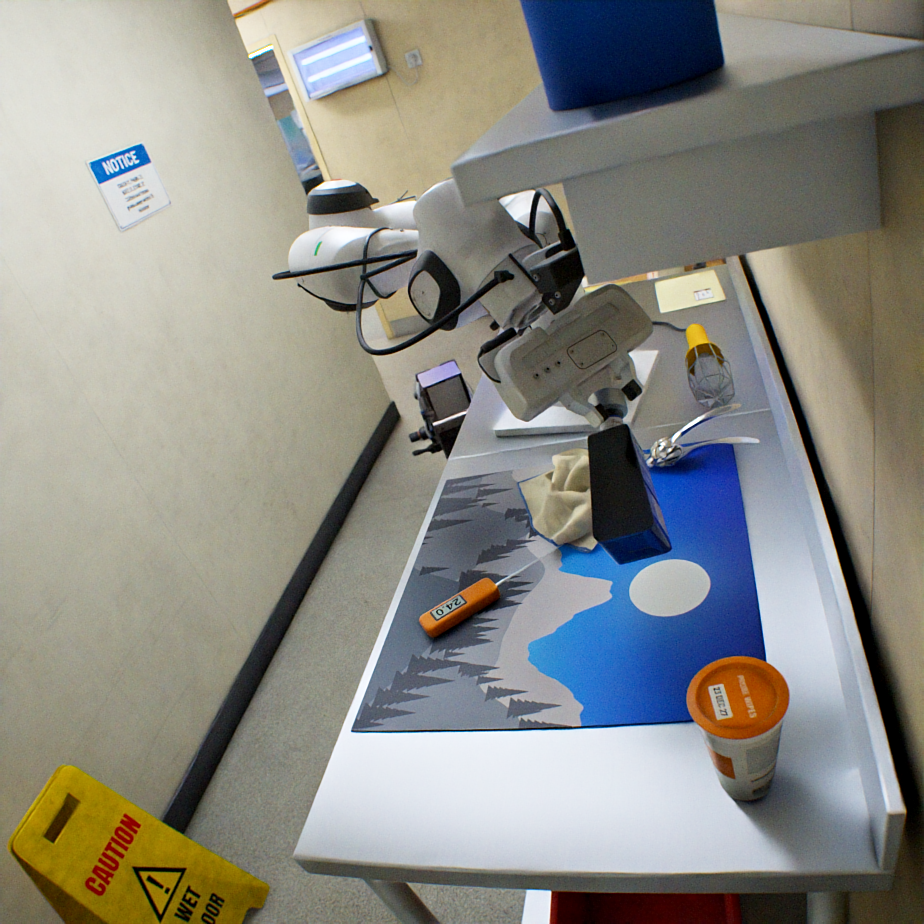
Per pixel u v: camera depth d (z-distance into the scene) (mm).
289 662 2408
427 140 4012
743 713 573
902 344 434
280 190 2925
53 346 1754
